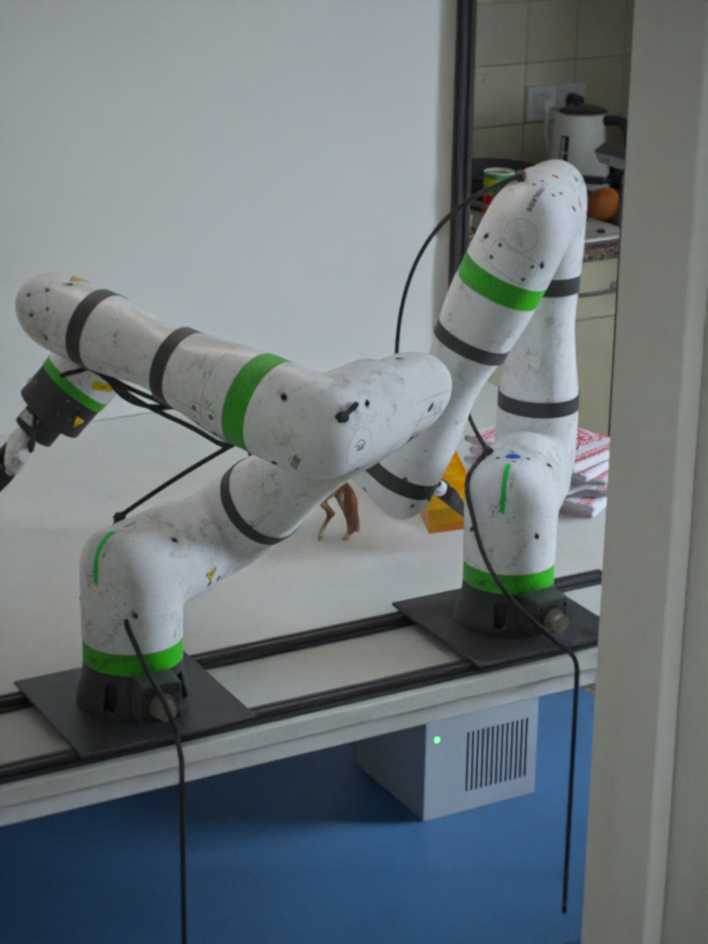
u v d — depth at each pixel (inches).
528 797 150.94
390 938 133.70
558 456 127.06
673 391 39.17
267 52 160.55
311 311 169.16
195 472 152.63
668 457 39.61
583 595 133.20
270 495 113.72
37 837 144.57
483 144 210.29
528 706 148.95
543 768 155.02
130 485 149.95
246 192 163.21
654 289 39.18
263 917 135.71
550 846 144.63
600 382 196.79
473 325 119.64
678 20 37.40
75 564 136.44
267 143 162.83
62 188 155.81
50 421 115.34
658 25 38.64
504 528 122.71
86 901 137.12
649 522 40.43
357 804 149.58
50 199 155.61
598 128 204.51
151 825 146.34
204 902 137.25
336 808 148.99
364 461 103.92
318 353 170.63
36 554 137.88
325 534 141.97
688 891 42.03
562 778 153.65
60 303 109.50
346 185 167.29
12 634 126.32
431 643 126.15
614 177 206.05
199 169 160.71
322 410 101.43
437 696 120.65
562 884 140.07
